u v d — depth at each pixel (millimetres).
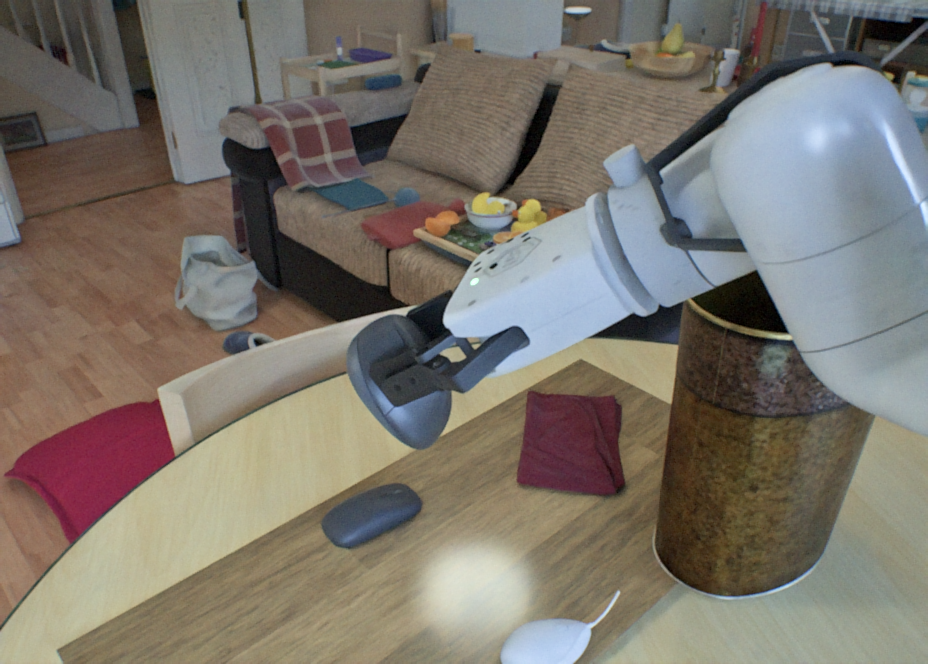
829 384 328
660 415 992
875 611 736
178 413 983
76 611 746
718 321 592
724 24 6819
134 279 3054
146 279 3053
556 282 405
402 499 837
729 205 316
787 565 729
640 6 5958
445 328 536
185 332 2691
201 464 932
